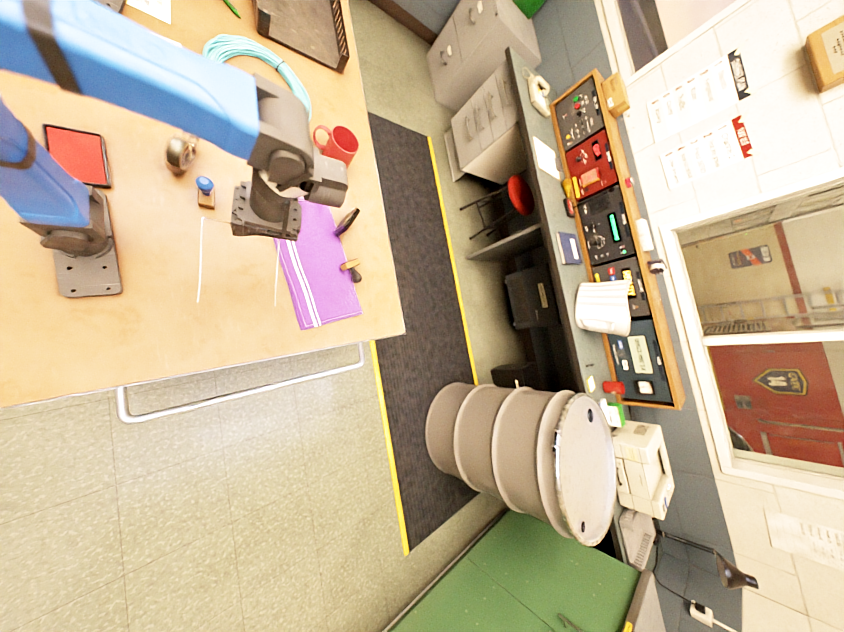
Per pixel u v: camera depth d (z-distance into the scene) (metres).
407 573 1.456
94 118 0.486
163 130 0.545
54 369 0.412
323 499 1.265
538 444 1.084
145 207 0.508
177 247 0.527
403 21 2.208
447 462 1.542
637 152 1.727
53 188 0.295
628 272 1.641
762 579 1.477
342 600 1.242
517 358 2.441
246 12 0.693
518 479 1.138
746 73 1.352
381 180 1.811
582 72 1.927
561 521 1.021
